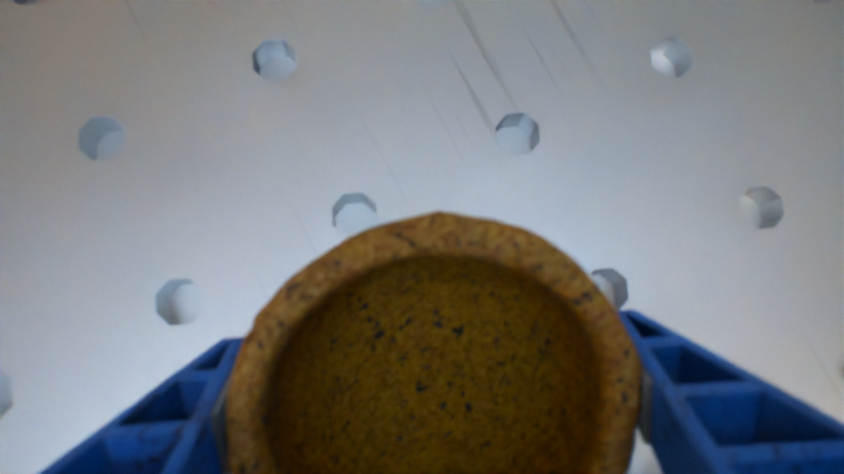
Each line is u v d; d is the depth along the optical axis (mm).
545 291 123
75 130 199
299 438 126
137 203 196
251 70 204
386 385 143
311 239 197
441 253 108
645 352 117
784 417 102
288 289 106
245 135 201
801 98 212
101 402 186
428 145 203
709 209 204
